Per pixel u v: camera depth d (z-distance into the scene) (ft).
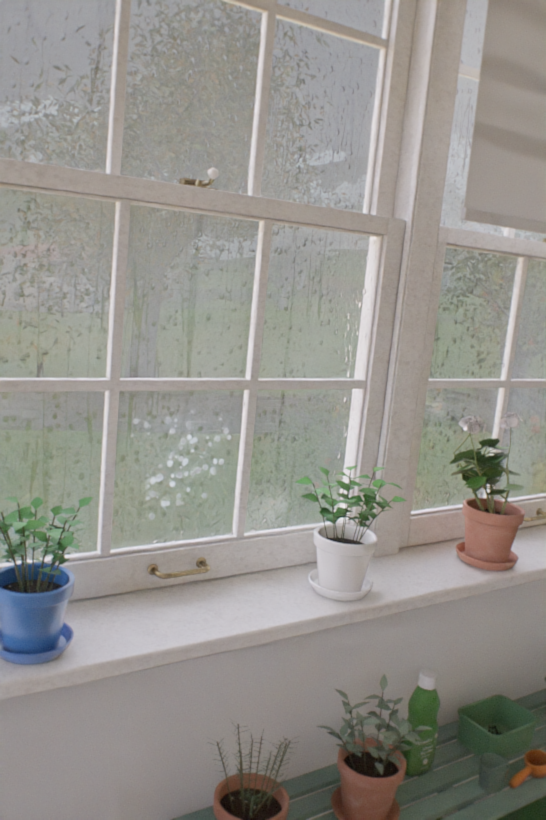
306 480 4.675
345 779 4.808
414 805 5.090
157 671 4.538
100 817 4.526
